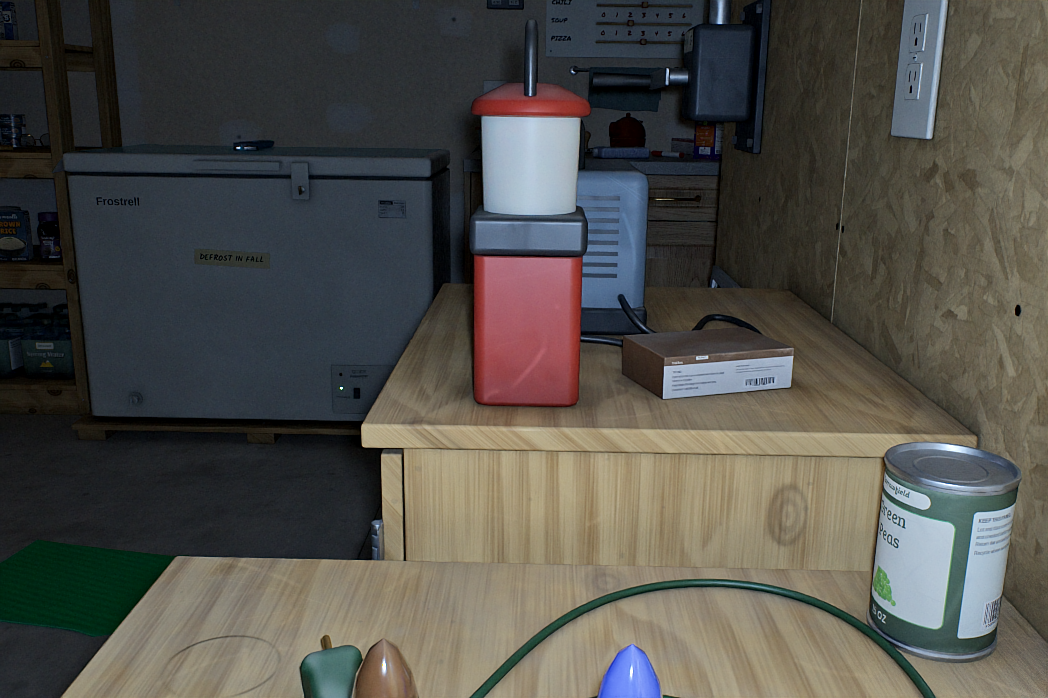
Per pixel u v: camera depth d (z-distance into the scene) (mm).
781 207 1301
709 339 823
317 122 3561
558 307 725
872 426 714
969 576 560
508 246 711
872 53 946
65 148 3162
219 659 566
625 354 832
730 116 1440
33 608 2087
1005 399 661
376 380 3068
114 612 2078
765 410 748
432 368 853
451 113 3543
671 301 1158
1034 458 621
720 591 653
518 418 721
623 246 959
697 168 2957
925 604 570
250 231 2962
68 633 2002
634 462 713
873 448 700
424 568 680
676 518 724
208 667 558
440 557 736
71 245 3219
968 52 730
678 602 638
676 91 3507
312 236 2962
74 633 2002
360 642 586
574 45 3462
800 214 1203
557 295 723
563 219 707
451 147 3573
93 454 3007
